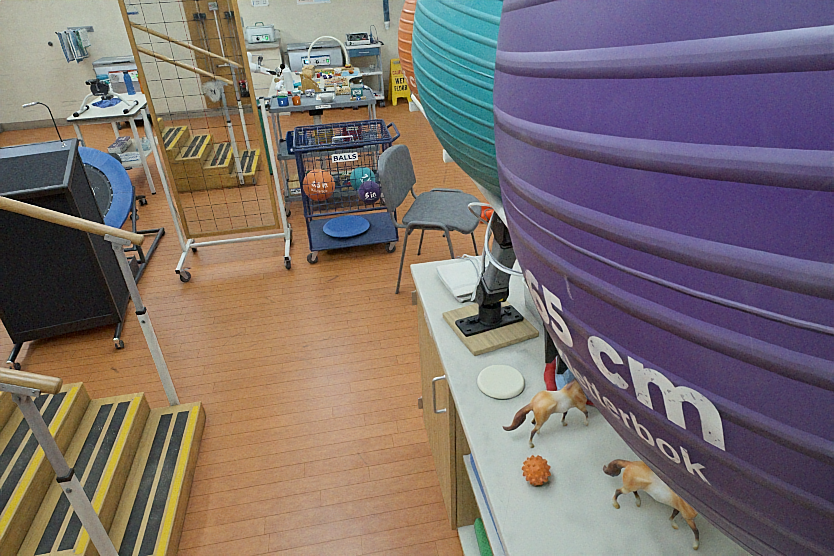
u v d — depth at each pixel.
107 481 1.997
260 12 7.155
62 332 3.017
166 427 2.356
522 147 0.277
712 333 0.191
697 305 0.192
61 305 2.949
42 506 1.916
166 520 1.962
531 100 0.259
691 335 0.199
